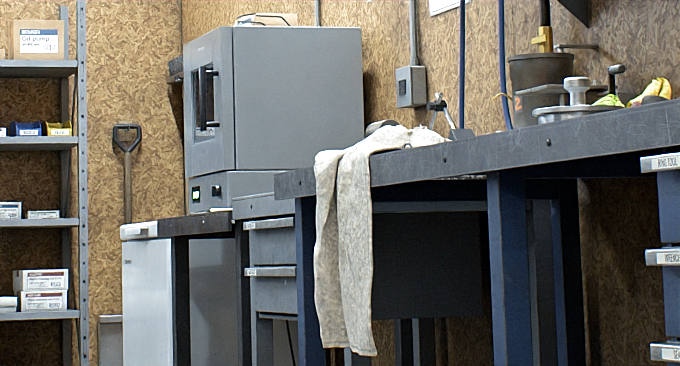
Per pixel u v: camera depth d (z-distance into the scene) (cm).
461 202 431.0
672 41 387.9
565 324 417.6
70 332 779.7
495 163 290.3
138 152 804.1
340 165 362.5
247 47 557.6
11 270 780.2
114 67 806.6
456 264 459.2
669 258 236.5
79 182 748.5
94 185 796.2
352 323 355.1
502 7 457.3
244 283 509.5
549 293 433.7
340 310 362.9
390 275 453.6
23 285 742.4
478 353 486.1
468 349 492.7
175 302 584.0
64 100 793.6
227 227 508.4
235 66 555.6
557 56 402.5
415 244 456.8
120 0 811.8
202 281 602.3
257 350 492.4
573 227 421.7
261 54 558.6
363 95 579.0
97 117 801.0
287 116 558.1
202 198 578.2
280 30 561.5
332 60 565.1
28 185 787.7
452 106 506.8
